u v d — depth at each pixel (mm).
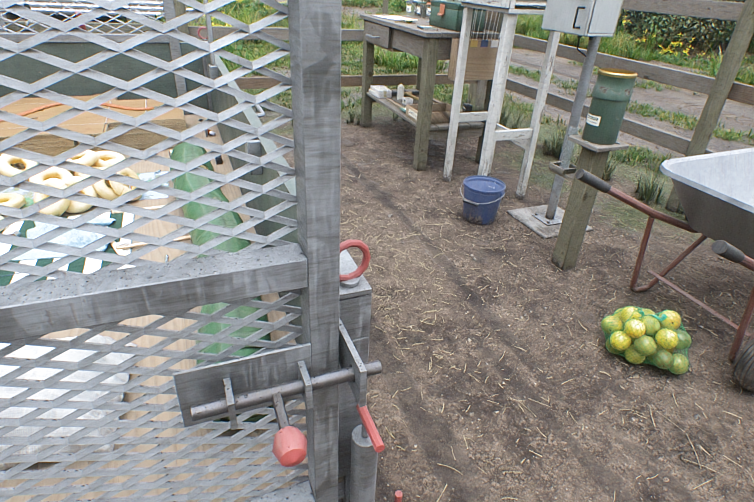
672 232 2619
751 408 1536
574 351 1730
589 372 1641
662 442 1405
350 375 473
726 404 1547
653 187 2900
